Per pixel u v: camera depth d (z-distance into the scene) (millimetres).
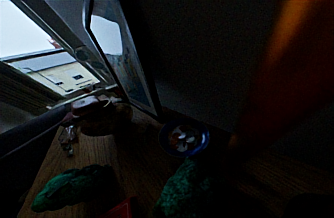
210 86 164
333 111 90
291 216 87
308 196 91
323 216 70
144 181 157
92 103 218
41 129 835
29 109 1296
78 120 424
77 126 394
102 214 123
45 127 853
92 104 215
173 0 104
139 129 273
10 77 1027
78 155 248
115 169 188
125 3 119
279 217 97
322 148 123
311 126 112
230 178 132
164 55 179
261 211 103
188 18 108
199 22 104
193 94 215
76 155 250
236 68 116
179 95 261
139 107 361
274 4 68
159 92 339
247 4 75
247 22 82
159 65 214
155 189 144
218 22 94
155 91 205
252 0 72
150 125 276
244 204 110
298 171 121
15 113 1130
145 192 144
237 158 68
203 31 108
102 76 1698
